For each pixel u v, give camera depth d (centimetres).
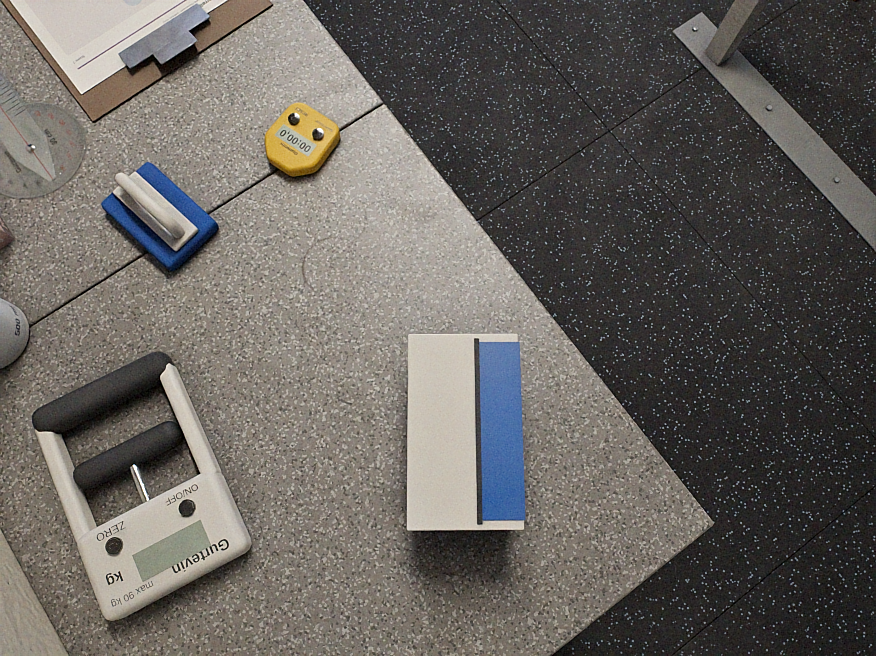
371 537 61.4
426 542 61.4
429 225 68.7
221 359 65.3
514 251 163.5
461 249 68.1
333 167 70.2
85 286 67.1
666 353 157.6
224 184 69.7
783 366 156.9
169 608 60.0
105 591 57.4
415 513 53.2
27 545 61.2
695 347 157.9
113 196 67.4
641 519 61.9
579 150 170.0
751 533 148.0
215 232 68.5
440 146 170.1
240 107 71.8
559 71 175.3
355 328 66.1
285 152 68.7
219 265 67.6
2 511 61.9
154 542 58.4
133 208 66.5
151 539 58.4
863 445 152.6
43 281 67.2
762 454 152.1
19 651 54.1
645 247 163.8
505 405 55.2
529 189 167.4
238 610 59.9
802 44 177.5
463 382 55.7
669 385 155.8
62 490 59.9
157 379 62.7
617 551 61.2
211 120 71.5
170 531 58.6
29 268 67.5
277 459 63.1
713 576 145.9
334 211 69.0
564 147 170.1
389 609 60.0
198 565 57.9
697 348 157.9
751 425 153.6
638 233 164.7
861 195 166.6
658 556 61.1
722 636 143.0
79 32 73.5
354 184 69.7
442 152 169.7
